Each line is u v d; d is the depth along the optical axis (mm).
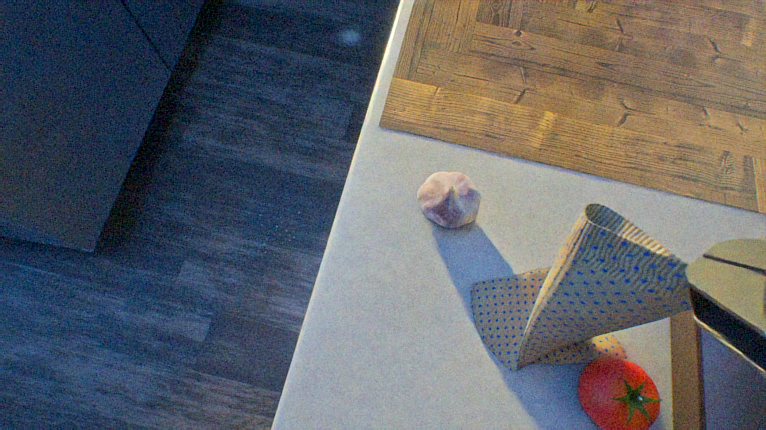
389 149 398
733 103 437
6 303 1194
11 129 835
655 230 382
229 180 1365
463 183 344
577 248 201
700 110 432
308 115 1468
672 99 435
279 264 1274
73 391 1123
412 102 417
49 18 875
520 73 437
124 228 1290
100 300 1210
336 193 1367
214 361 1167
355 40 1598
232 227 1309
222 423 1113
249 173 1377
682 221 387
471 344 338
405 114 412
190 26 1409
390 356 331
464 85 428
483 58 442
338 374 325
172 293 1227
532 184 393
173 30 1317
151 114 1282
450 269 359
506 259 365
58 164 966
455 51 443
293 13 1631
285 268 1271
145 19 1176
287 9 1636
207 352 1174
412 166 393
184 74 1504
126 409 1114
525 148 405
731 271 145
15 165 858
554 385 330
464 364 332
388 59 436
